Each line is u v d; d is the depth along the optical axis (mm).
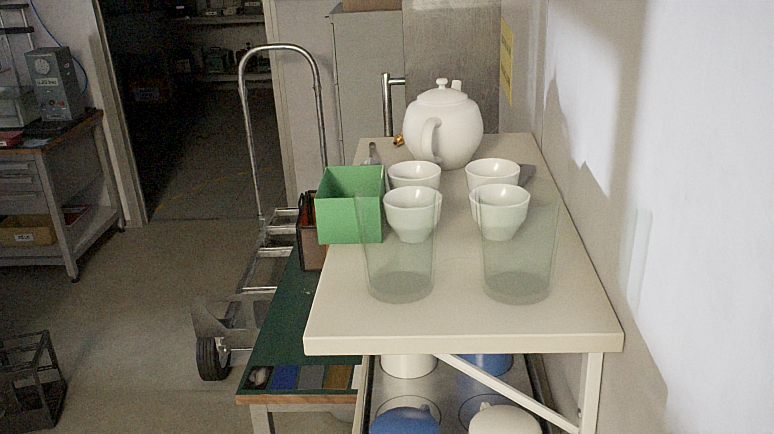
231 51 7381
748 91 305
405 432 661
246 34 7294
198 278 3636
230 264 3763
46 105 3615
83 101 3945
